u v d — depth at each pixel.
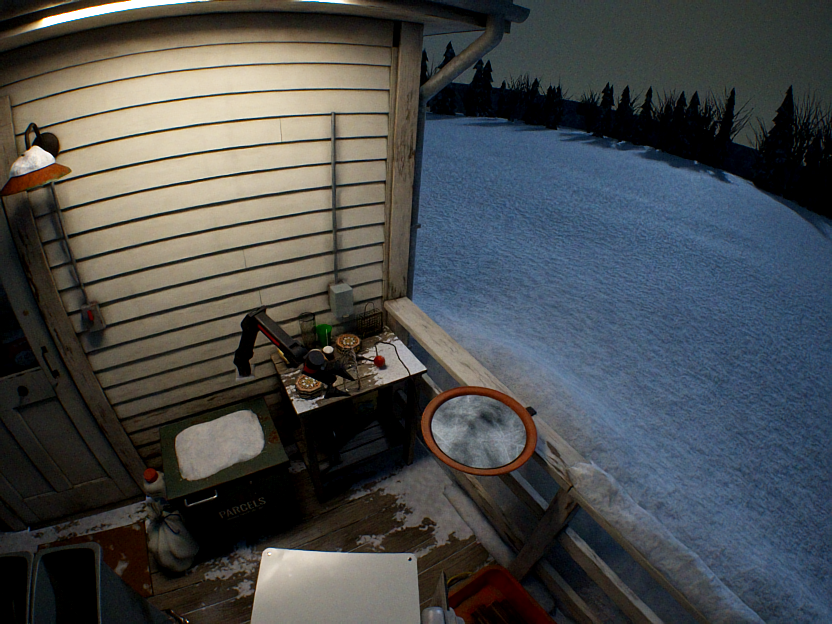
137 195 1.215
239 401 1.950
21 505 1.398
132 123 1.074
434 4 1.115
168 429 1.638
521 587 1.565
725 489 1.742
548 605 1.534
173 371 1.652
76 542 1.501
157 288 1.425
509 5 1.138
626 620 1.274
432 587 1.660
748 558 1.217
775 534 1.463
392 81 1.508
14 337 2.328
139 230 1.279
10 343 2.306
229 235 1.500
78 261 1.189
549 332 3.026
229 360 1.793
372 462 2.288
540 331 3.031
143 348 1.509
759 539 1.387
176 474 1.442
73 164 1.016
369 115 1.555
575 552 1.286
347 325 2.086
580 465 1.209
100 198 1.131
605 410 2.125
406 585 0.934
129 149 1.115
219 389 1.835
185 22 0.984
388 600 0.894
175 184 1.281
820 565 1.247
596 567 1.197
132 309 1.403
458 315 2.981
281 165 1.466
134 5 0.683
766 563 1.179
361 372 1.822
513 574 1.666
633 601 1.061
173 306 1.502
